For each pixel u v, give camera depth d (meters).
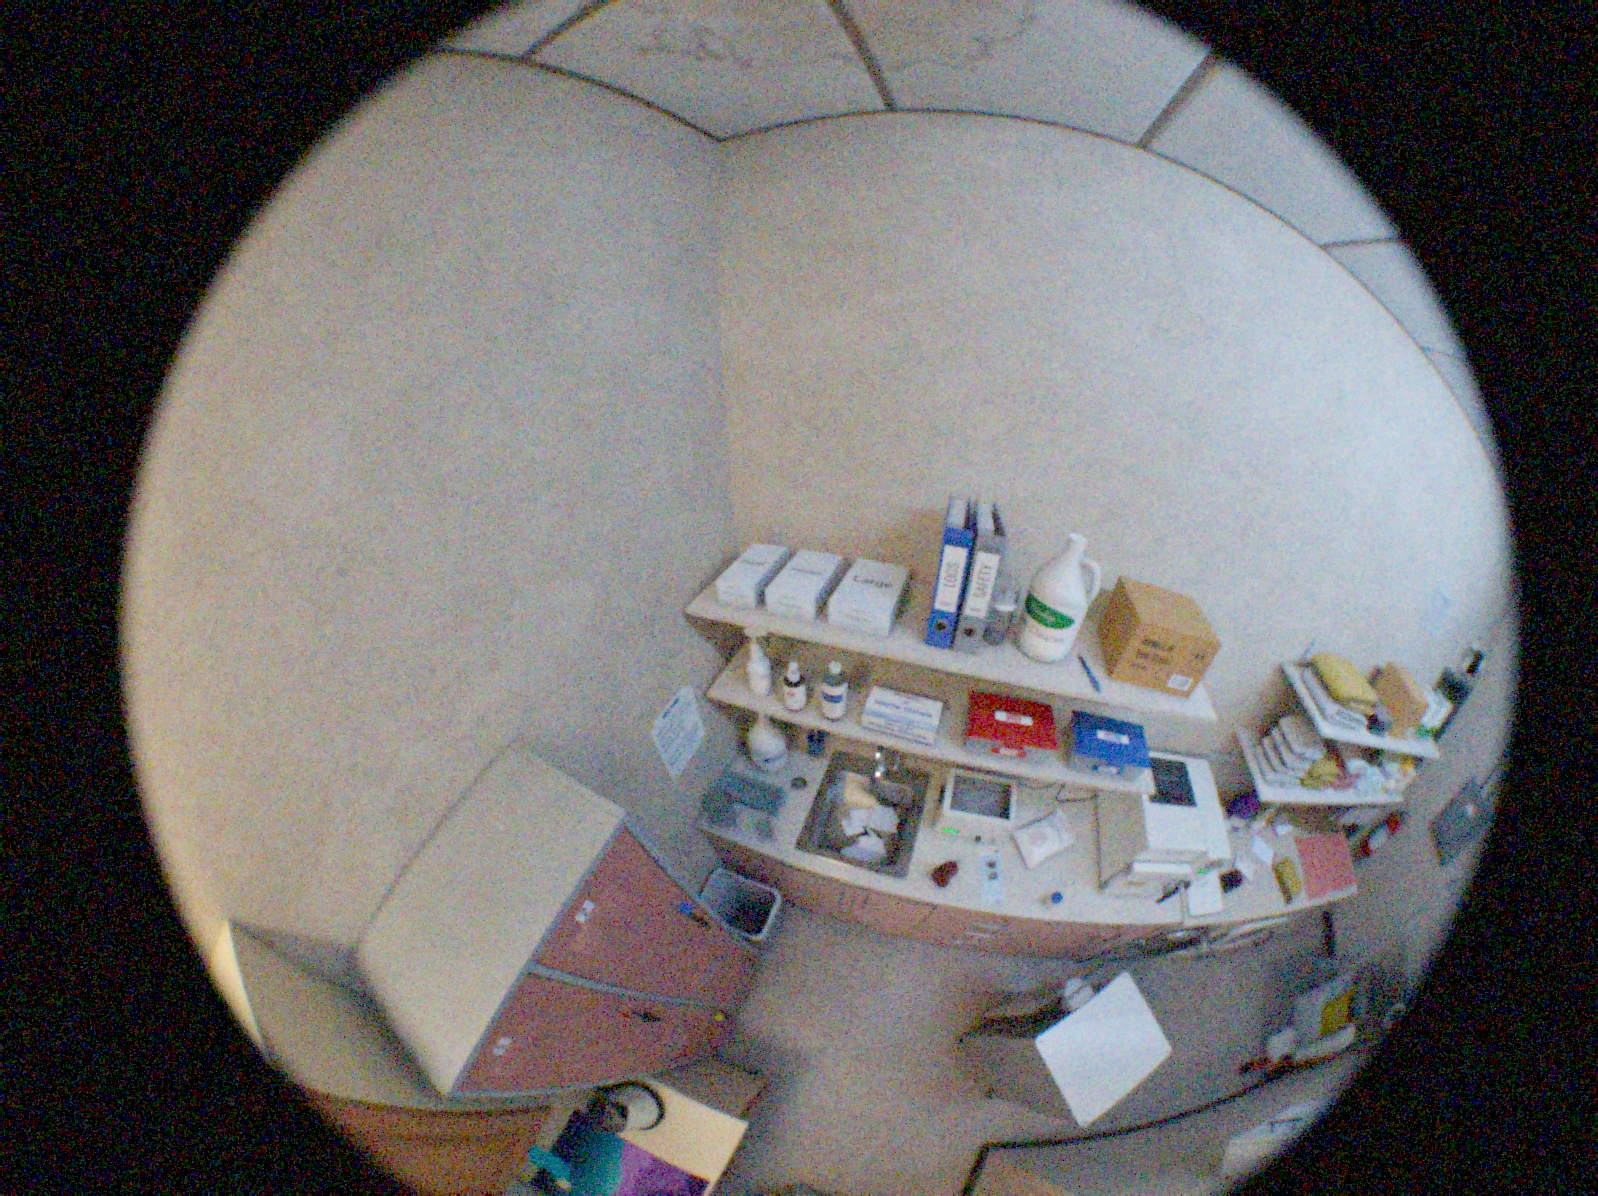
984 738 1.002
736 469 1.167
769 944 1.598
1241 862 0.900
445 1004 0.203
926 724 1.073
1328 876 0.581
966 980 1.451
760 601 1.079
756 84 0.283
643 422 0.777
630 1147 0.360
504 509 0.519
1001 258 0.599
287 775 0.168
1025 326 0.683
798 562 1.116
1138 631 0.725
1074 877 1.121
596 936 0.445
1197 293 0.427
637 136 0.344
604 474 0.718
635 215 0.488
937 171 0.495
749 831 1.366
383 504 0.309
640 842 0.557
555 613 0.679
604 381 0.634
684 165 0.498
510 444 0.492
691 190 0.568
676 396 0.850
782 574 1.063
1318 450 0.431
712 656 1.319
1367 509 0.373
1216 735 1.048
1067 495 0.881
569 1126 0.358
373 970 0.176
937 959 1.569
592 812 0.507
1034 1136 0.605
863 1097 0.974
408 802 0.377
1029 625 0.864
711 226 0.695
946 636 0.901
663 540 0.959
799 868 1.376
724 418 1.068
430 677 0.430
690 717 1.245
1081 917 0.989
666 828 1.190
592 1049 0.390
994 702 1.097
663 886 0.635
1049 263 0.563
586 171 0.324
